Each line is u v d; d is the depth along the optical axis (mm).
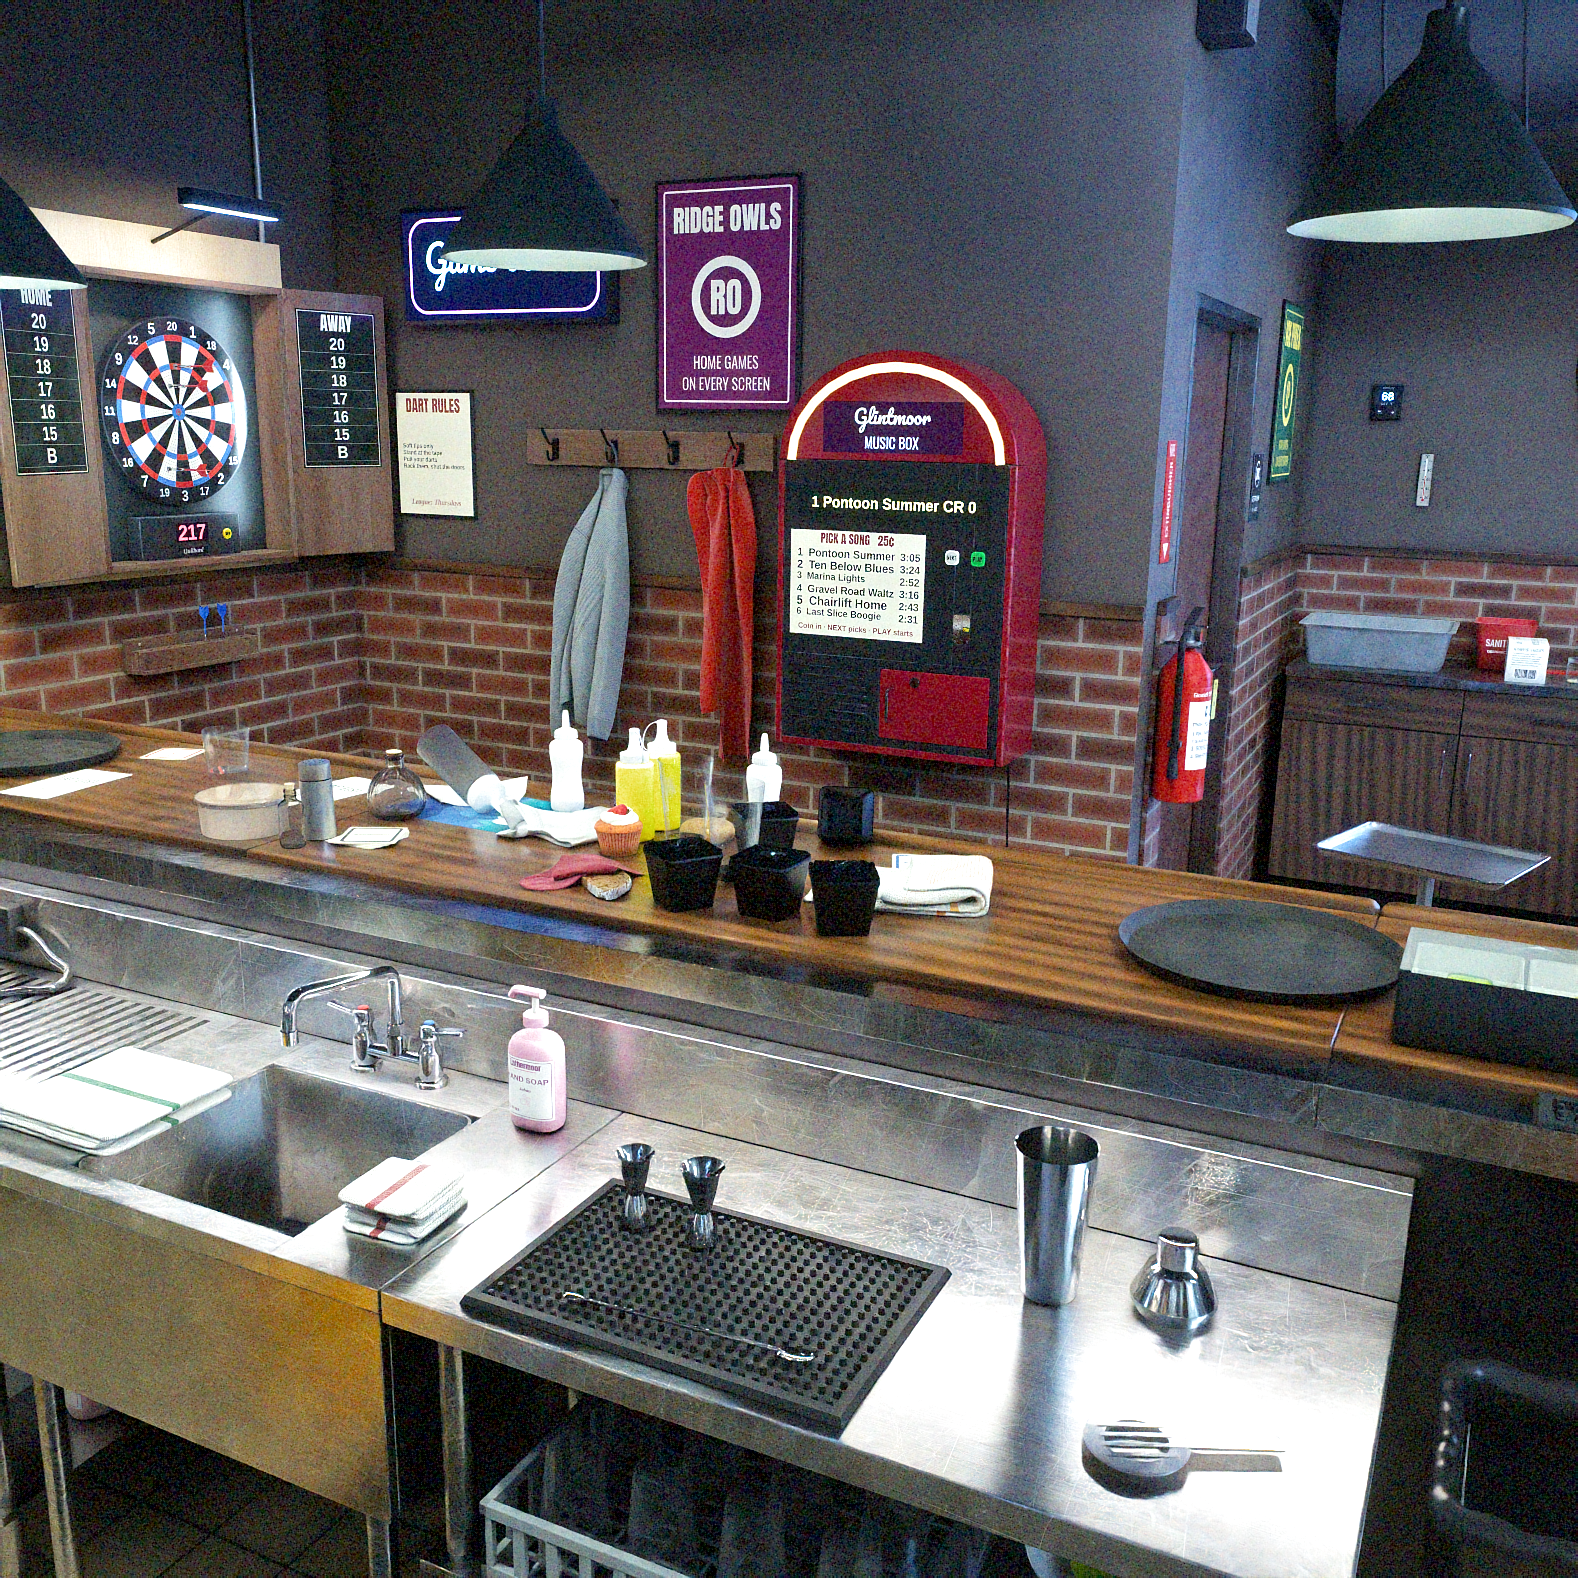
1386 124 1615
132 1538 2360
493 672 4571
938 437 3514
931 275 3731
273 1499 2450
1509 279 5361
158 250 3922
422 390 4480
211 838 2375
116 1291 1837
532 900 2093
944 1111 1837
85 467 3655
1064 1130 1648
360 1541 2361
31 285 2843
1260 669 5333
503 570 4461
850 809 2336
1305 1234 1666
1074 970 1856
